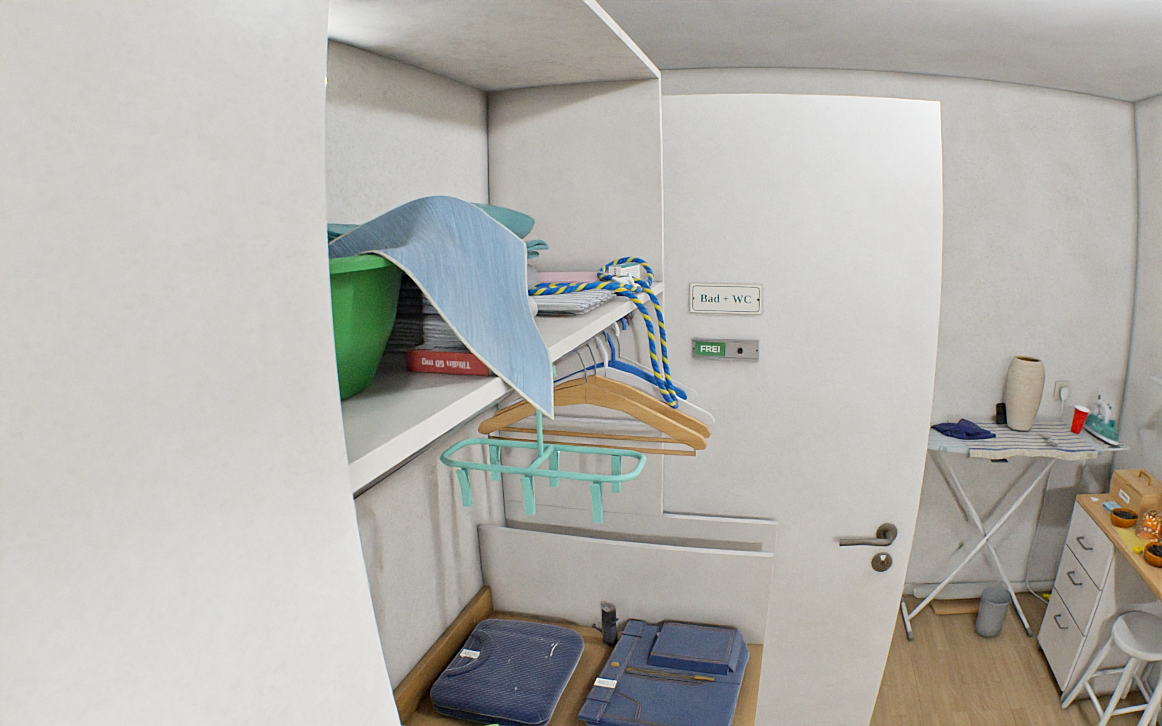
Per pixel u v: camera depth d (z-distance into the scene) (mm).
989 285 2514
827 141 1288
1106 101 2170
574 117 1341
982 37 1747
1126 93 1999
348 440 416
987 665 2219
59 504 166
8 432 147
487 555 1435
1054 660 2013
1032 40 1657
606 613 1320
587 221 1380
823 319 1367
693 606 1329
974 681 2140
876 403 1370
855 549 1445
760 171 1339
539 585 1416
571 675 1202
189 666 218
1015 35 1649
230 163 245
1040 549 2647
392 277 522
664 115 1366
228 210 248
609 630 1322
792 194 1331
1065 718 1776
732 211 1372
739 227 1375
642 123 1307
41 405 161
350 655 335
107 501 188
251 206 261
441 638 1239
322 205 312
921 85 2422
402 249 511
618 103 1311
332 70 862
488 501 1486
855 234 1313
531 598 1429
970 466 2682
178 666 212
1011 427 2429
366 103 958
